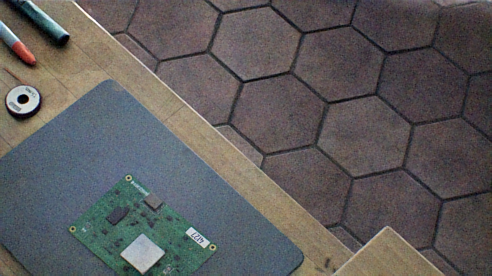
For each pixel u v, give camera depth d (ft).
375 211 6.702
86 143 3.854
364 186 6.782
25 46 4.022
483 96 7.110
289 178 6.797
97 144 3.854
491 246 6.606
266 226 3.719
